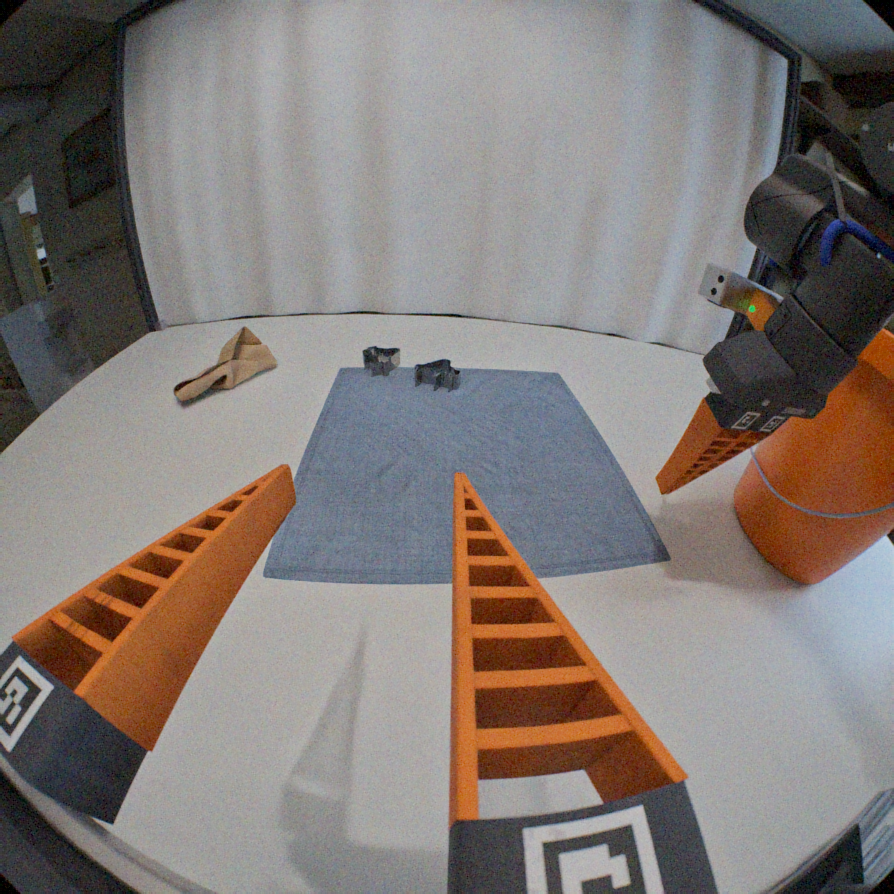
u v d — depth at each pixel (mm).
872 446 138
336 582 253
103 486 297
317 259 692
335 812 123
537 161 537
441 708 184
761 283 159
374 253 699
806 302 107
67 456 328
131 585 62
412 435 408
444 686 197
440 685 197
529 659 64
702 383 624
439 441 402
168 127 407
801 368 119
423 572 267
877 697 103
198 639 68
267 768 137
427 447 392
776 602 226
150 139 414
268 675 187
